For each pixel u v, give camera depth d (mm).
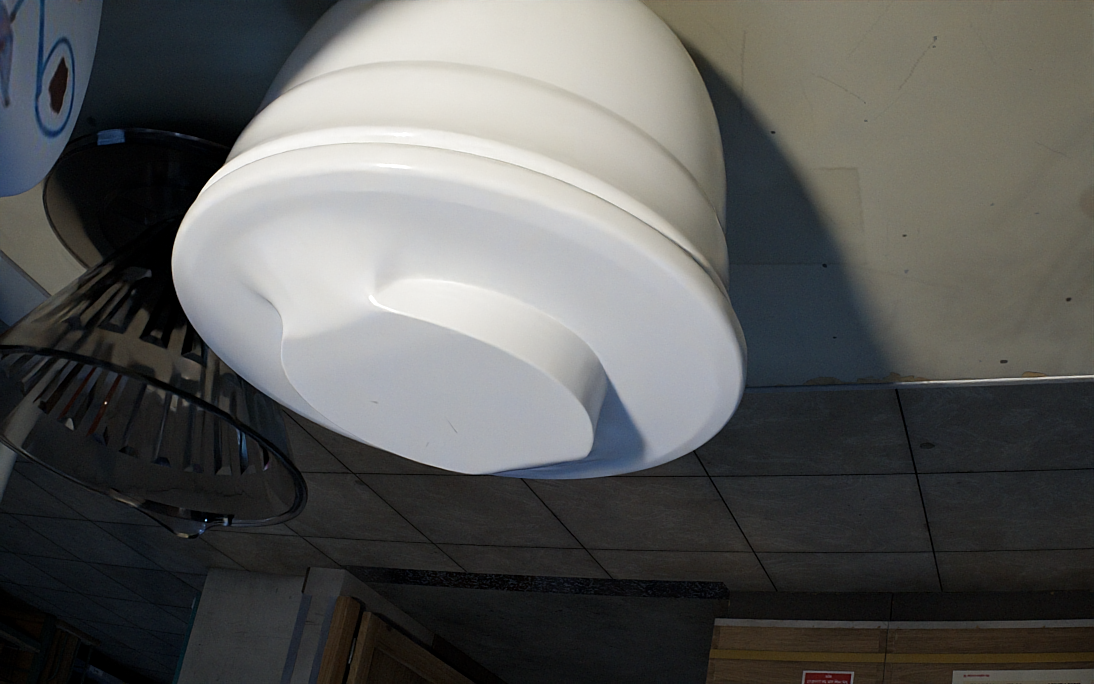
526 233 199
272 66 311
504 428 241
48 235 411
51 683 4859
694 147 231
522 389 225
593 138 208
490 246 204
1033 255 324
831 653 2639
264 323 242
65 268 431
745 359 228
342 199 200
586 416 230
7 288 2027
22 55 181
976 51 262
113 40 310
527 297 215
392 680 3305
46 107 198
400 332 215
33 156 200
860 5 257
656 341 221
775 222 334
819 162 308
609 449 259
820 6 260
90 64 219
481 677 3940
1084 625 2447
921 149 295
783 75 282
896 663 2573
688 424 249
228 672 3294
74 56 206
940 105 280
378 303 211
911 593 2679
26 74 185
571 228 197
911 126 289
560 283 210
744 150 310
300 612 3221
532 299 215
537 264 206
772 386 417
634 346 224
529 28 217
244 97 324
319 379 237
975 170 298
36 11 181
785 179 317
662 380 233
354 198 199
